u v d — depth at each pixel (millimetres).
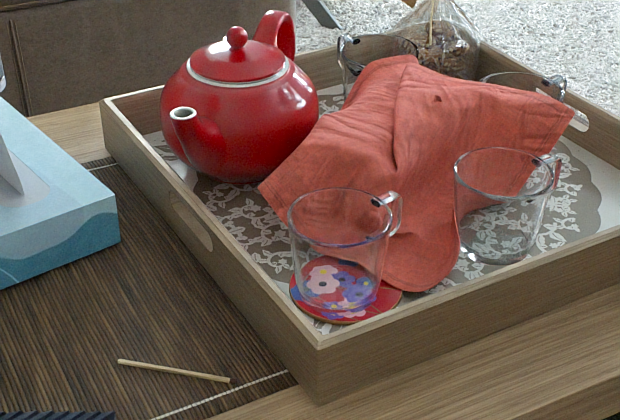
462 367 758
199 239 845
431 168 910
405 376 749
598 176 965
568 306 820
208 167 896
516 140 923
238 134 880
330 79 1119
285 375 746
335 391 721
